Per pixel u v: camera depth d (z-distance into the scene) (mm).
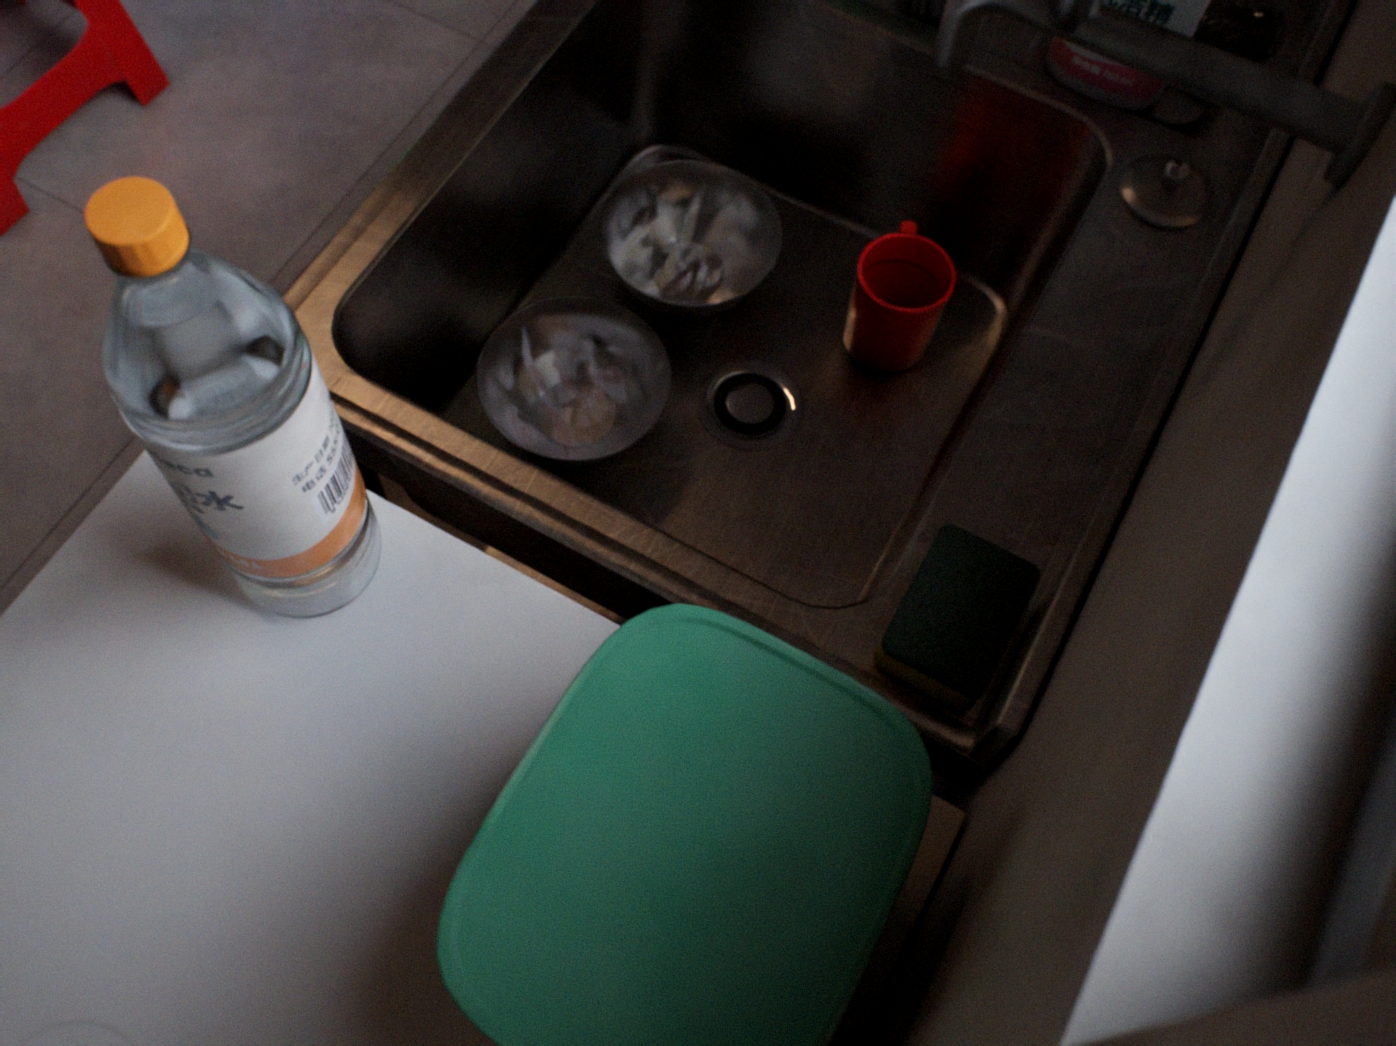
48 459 1700
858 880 552
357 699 735
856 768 574
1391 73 617
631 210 1109
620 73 1086
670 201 1125
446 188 913
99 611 754
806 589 997
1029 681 689
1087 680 578
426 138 919
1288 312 558
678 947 537
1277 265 658
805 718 583
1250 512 435
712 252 1129
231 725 726
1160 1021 339
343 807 708
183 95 1986
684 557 782
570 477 1034
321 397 611
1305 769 370
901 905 694
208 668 740
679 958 535
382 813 707
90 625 750
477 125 928
